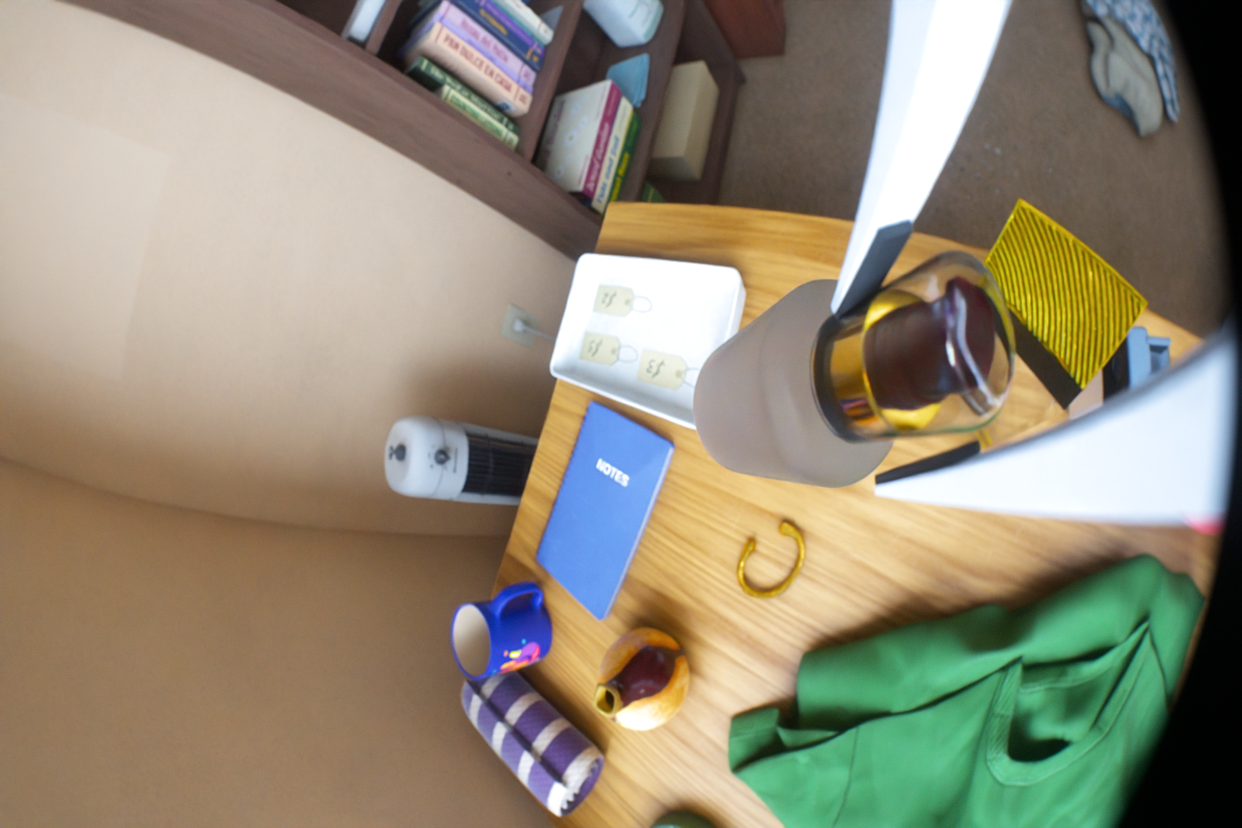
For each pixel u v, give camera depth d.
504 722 0.416
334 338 0.886
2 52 0.238
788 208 1.057
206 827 0.225
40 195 0.402
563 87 1.098
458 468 0.784
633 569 0.424
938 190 0.715
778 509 0.328
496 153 0.704
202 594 0.544
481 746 0.534
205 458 0.735
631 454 0.445
